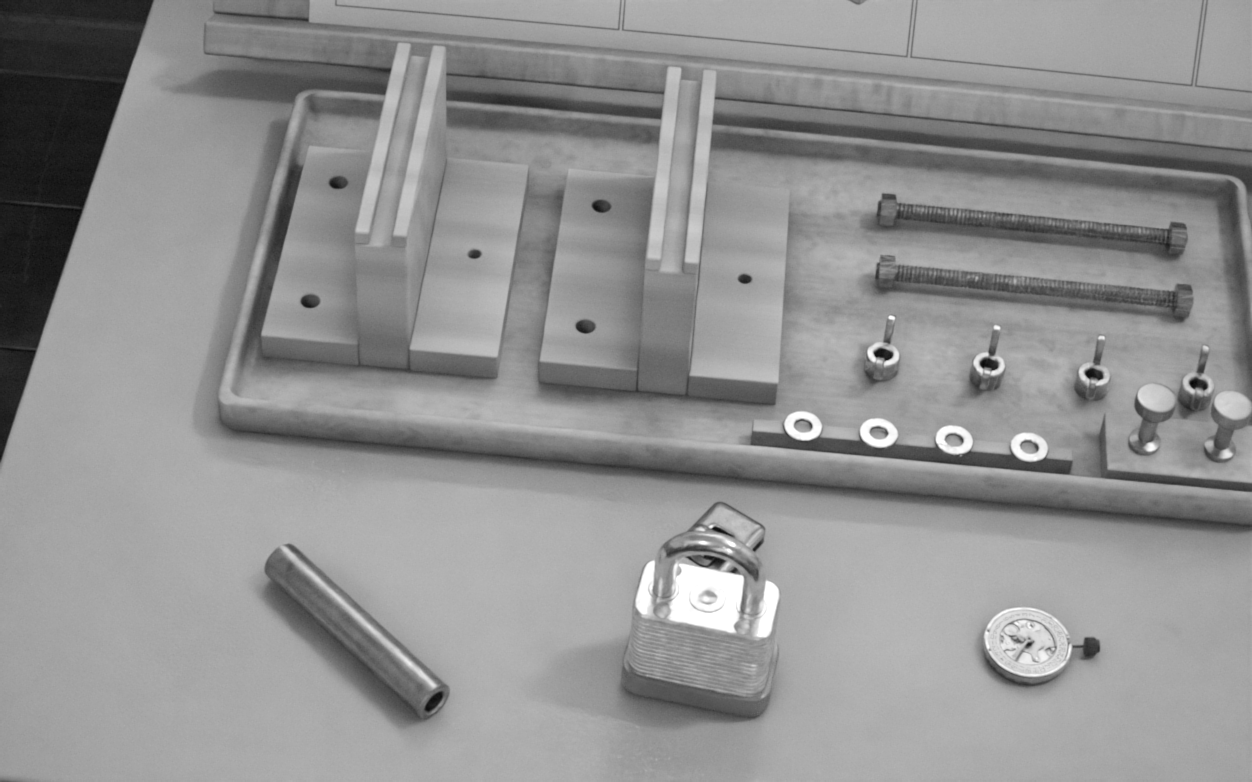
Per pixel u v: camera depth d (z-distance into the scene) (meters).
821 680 0.763
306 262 0.849
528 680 0.758
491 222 0.866
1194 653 0.776
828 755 0.745
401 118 0.834
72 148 2.029
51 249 1.952
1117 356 0.853
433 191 0.855
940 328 0.858
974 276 0.864
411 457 0.813
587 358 0.826
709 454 0.805
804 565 0.792
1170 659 0.774
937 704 0.759
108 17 2.139
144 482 0.801
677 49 0.916
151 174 0.895
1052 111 0.903
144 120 0.914
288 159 0.883
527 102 0.929
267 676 0.754
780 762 0.742
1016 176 0.907
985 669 0.768
